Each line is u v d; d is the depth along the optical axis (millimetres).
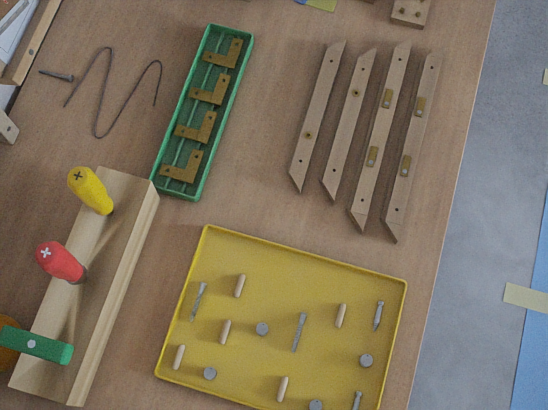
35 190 897
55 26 981
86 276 762
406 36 977
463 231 1692
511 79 1835
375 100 943
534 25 1892
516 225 1697
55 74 949
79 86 949
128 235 804
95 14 988
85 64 960
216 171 907
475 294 1639
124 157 913
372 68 960
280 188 899
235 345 827
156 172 901
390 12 991
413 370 821
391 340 826
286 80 953
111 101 941
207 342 829
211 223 882
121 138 922
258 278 855
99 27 981
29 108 937
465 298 1636
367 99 943
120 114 934
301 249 871
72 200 892
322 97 924
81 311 774
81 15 987
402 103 941
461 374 1576
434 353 1592
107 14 988
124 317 841
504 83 1831
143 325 838
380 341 830
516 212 1709
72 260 703
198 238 876
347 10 992
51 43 972
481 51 969
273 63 962
